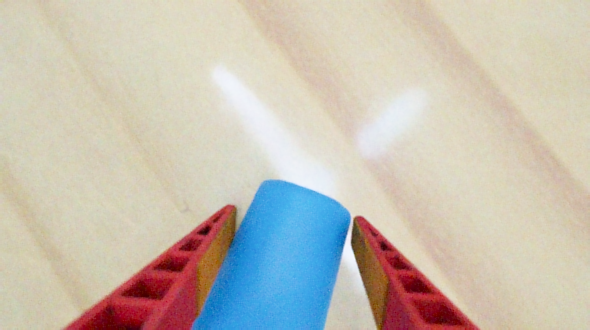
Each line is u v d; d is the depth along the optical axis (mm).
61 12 204
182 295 93
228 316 138
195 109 202
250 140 202
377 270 116
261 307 139
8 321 188
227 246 152
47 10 204
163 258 106
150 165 198
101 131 199
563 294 201
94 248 193
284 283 141
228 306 139
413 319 85
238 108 203
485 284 199
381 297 109
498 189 205
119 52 203
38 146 197
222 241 139
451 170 205
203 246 117
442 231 201
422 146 205
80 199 195
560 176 207
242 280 142
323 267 148
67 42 203
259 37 208
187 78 204
